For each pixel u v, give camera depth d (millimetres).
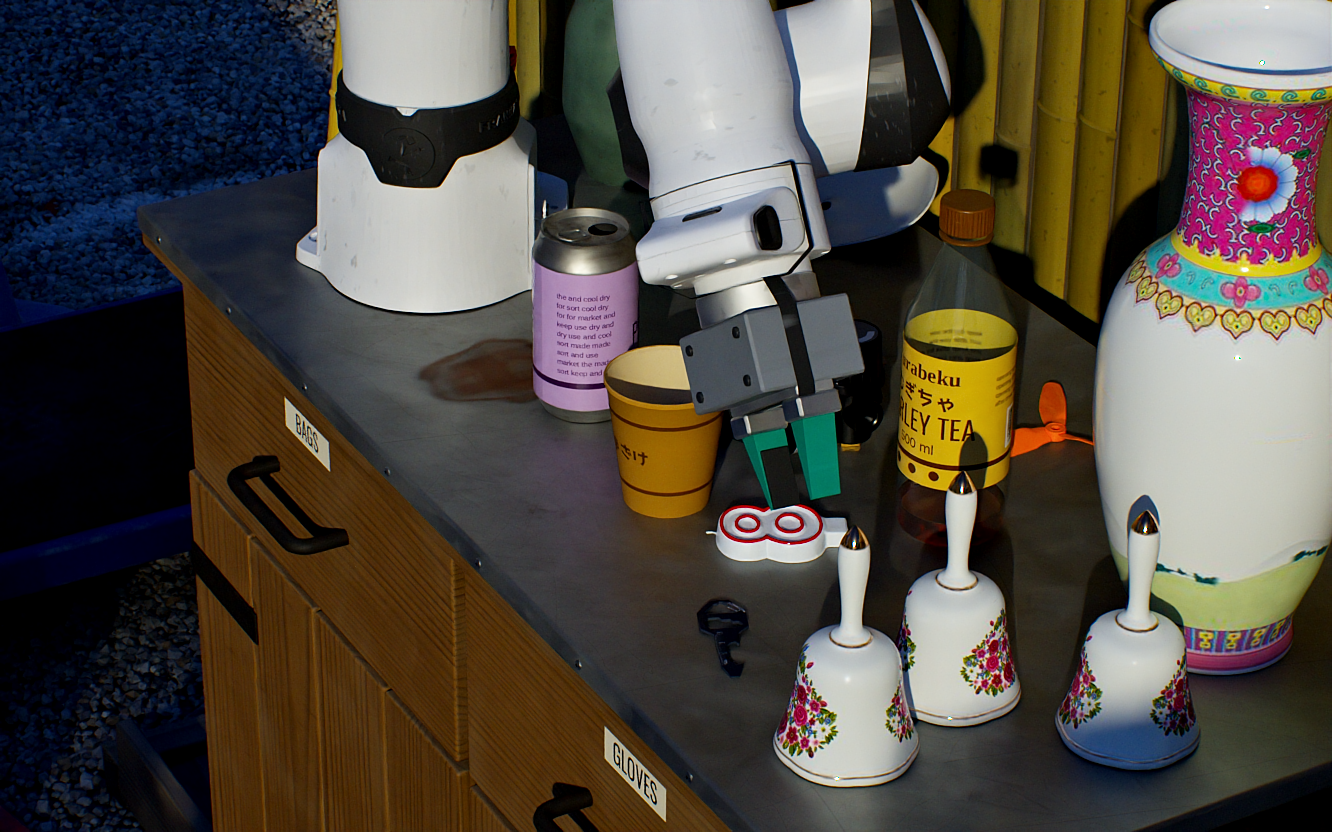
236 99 4666
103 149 4511
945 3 2395
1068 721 1773
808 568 1931
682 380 2002
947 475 1923
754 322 1716
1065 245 2341
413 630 2112
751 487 2013
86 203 4361
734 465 2036
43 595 3509
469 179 2188
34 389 3559
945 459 1919
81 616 3481
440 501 1995
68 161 4477
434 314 2209
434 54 2140
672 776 1786
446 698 2089
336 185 2222
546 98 3008
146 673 3392
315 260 2262
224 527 2394
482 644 2016
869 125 1818
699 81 1730
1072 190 2322
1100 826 1712
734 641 1858
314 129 4580
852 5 1813
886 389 2123
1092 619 1886
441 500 1996
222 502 2395
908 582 1919
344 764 2285
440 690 2095
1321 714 1804
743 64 1735
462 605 2047
